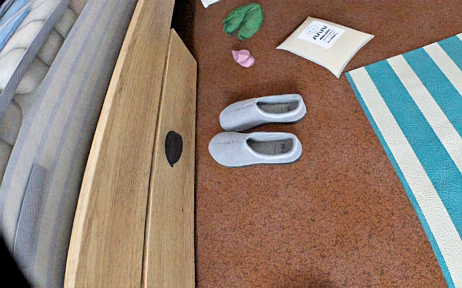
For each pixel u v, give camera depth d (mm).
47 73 383
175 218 558
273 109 759
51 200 327
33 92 352
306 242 546
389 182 561
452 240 453
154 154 564
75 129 407
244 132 757
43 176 323
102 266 341
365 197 560
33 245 276
